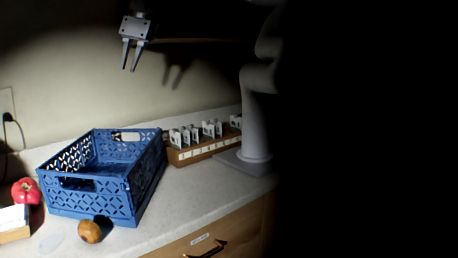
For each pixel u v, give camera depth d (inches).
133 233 18.29
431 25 37.44
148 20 19.31
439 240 41.24
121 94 34.67
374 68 52.54
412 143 47.84
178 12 37.39
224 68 47.13
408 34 43.03
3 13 19.10
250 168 29.42
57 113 28.40
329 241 60.38
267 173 29.05
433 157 43.41
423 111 44.33
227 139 35.21
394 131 51.44
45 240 15.19
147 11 18.98
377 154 56.09
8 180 22.85
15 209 16.02
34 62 24.50
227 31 33.16
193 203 23.14
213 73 45.60
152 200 23.39
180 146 30.56
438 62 38.52
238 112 49.77
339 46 58.55
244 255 29.34
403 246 50.48
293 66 26.99
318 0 54.15
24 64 23.51
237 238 27.23
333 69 61.61
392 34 46.36
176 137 30.73
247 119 30.46
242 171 29.73
